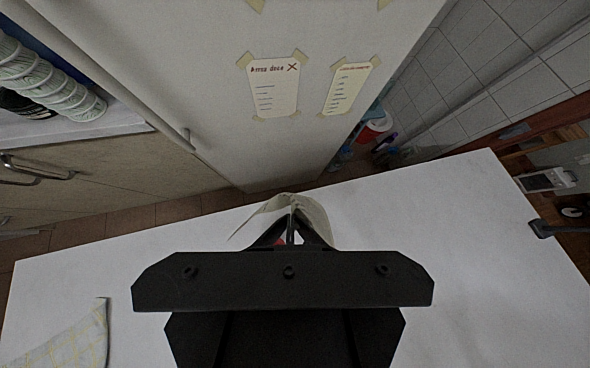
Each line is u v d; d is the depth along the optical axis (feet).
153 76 0.805
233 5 0.624
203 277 0.176
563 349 1.326
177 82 0.861
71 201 2.265
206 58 0.782
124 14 0.581
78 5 0.537
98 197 2.345
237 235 1.357
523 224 1.658
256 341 0.172
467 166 1.823
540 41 1.815
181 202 3.739
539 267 1.529
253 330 0.182
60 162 1.449
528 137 2.143
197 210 3.718
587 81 1.614
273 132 1.531
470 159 1.859
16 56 0.733
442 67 2.786
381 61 1.037
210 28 0.676
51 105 0.920
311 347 0.167
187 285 0.169
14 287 1.111
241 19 0.671
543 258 1.562
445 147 3.030
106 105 1.107
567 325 1.389
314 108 1.332
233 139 1.489
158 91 0.885
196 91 0.937
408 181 1.686
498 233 1.599
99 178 1.857
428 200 1.638
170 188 2.657
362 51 0.938
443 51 2.720
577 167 4.175
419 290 0.172
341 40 0.849
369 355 0.194
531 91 1.950
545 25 1.764
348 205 1.537
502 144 2.292
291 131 1.587
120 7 0.563
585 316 1.427
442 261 1.457
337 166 3.840
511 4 1.948
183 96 0.949
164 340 1.101
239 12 0.648
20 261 1.159
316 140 1.903
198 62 0.791
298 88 1.091
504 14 2.016
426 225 1.551
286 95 1.121
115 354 1.055
